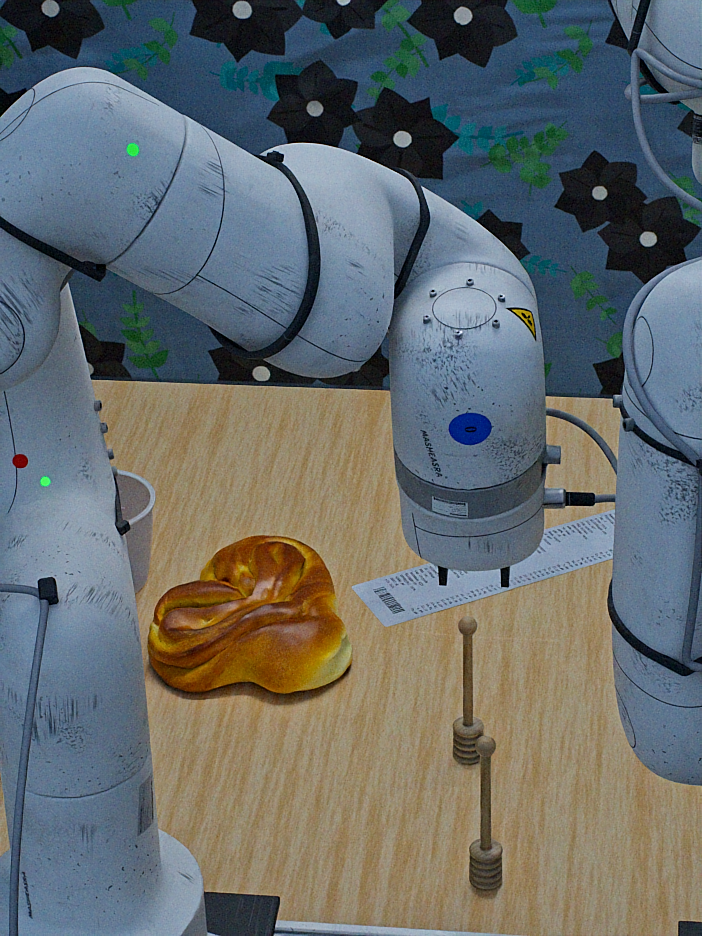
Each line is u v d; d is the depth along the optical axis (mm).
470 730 1533
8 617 1182
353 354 1106
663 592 1069
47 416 1246
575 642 1656
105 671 1179
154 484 1848
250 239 1072
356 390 1966
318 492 1832
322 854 1473
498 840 1480
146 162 1047
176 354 1970
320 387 1971
